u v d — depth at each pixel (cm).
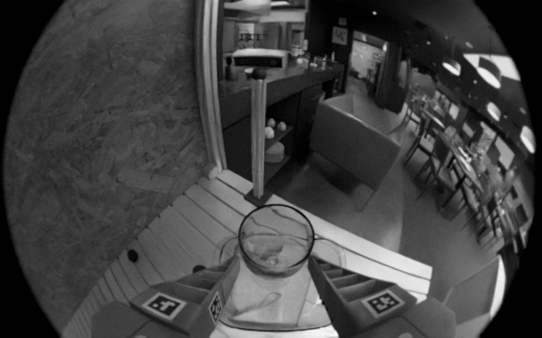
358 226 119.1
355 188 149.7
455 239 80.3
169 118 34.0
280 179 155.1
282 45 407.4
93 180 18.9
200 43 26.9
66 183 10.9
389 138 83.9
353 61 711.8
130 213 31.4
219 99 54.6
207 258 34.5
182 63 28.8
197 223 41.3
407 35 205.6
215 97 39.3
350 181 156.4
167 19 17.0
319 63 171.0
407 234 106.7
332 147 122.0
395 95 330.8
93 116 14.9
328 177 159.4
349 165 117.2
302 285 30.1
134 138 27.2
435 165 113.8
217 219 42.9
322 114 115.2
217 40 55.8
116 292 18.1
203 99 39.0
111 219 25.3
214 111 42.0
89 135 15.4
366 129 94.0
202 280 8.3
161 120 32.2
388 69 279.9
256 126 32.4
